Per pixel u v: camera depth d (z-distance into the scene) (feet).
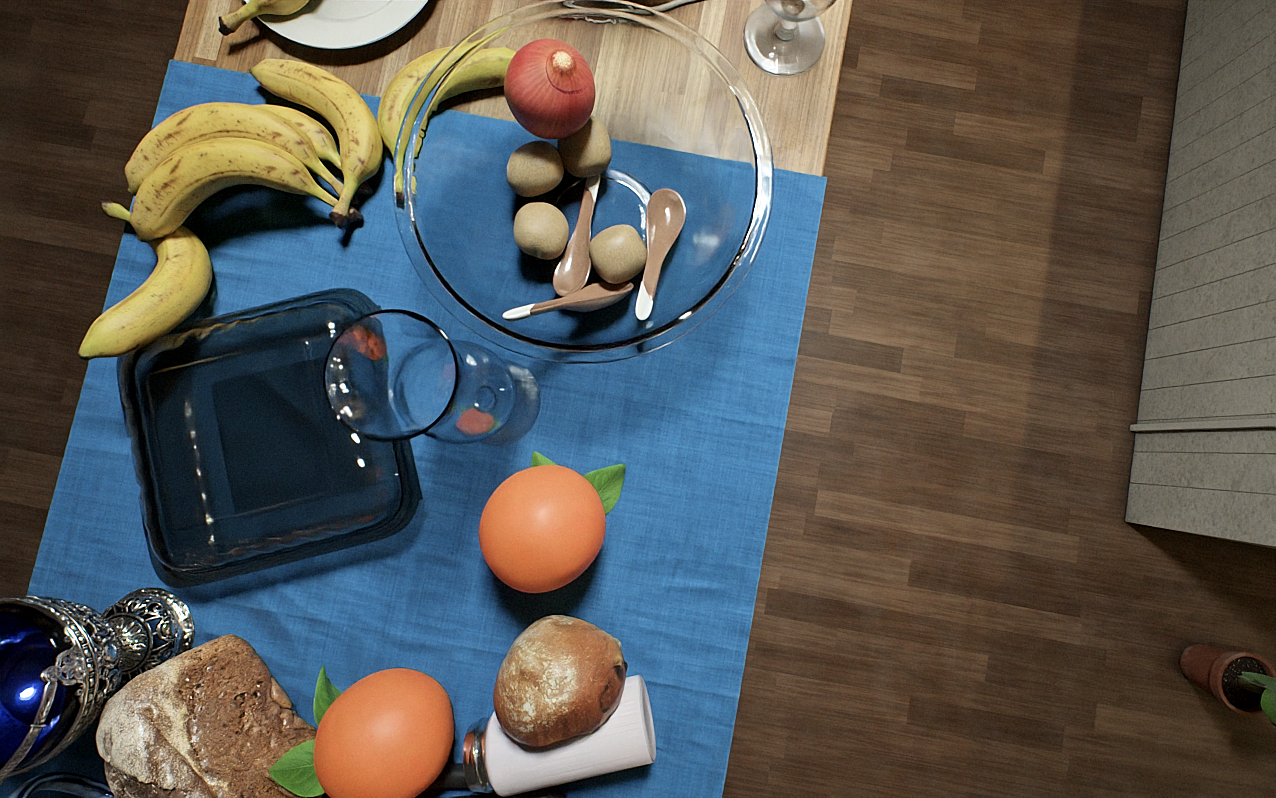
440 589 1.669
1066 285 4.845
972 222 4.881
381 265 1.741
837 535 4.669
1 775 1.157
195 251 1.633
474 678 1.650
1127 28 5.027
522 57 1.393
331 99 1.648
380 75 1.791
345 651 1.653
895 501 4.694
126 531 1.675
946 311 4.820
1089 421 4.757
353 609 1.662
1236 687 4.238
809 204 1.766
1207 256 4.371
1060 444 4.741
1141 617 4.638
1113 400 4.772
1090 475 4.723
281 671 1.648
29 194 4.837
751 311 1.739
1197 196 4.570
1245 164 4.196
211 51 1.793
